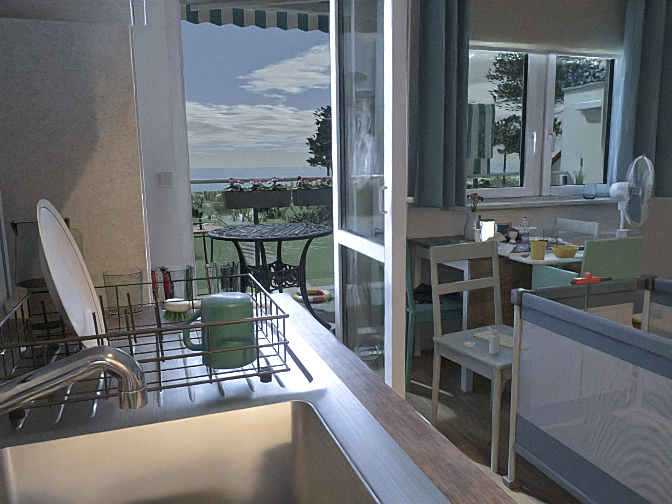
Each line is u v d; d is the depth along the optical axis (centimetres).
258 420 68.9
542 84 355.2
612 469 170.1
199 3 365.5
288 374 80.6
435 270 232.8
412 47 315.5
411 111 321.4
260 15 384.4
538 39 338.1
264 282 370.2
